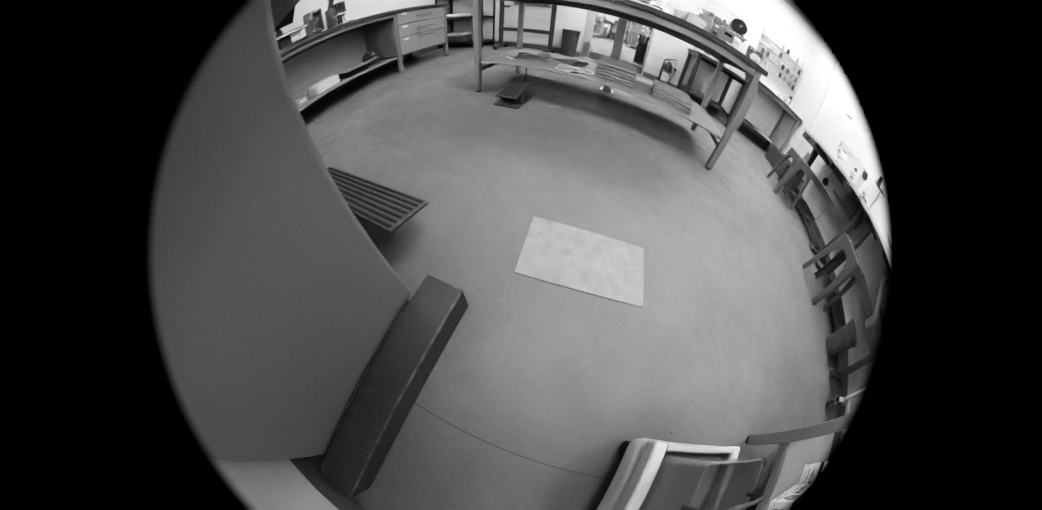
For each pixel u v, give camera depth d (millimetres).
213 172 62
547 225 746
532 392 488
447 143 990
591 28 2175
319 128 1217
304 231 197
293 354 205
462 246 691
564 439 425
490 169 889
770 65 1012
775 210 1018
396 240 691
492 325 572
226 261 98
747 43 1038
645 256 708
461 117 1145
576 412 462
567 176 892
